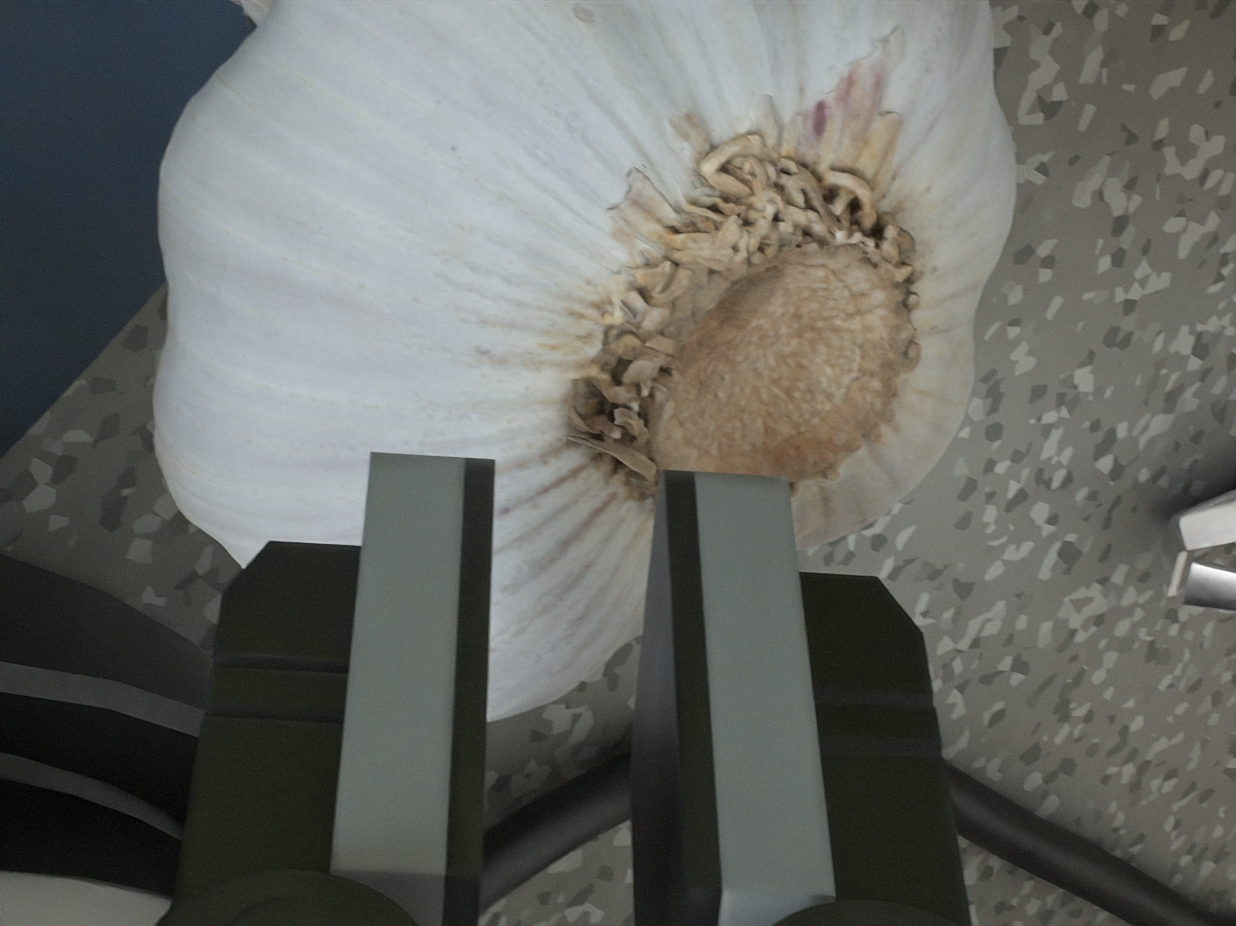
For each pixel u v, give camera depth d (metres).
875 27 0.192
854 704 0.156
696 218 0.186
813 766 0.145
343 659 0.156
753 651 0.152
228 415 0.192
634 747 0.176
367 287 0.185
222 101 0.194
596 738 0.324
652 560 0.170
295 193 0.187
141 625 0.267
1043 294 0.332
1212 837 0.410
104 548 0.271
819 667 0.158
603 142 0.183
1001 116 0.206
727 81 0.187
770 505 0.163
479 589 0.155
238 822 0.144
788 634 0.154
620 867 0.337
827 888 0.138
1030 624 0.361
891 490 0.206
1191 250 0.344
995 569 0.351
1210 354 0.355
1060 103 0.318
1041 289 0.331
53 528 0.266
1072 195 0.326
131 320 0.260
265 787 0.147
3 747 0.251
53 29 0.238
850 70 0.190
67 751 0.254
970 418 0.335
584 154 0.183
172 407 0.198
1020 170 0.319
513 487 0.188
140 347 0.262
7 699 0.241
